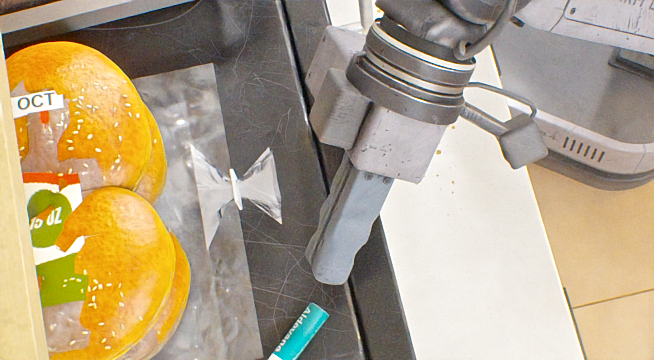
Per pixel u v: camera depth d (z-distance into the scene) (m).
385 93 0.601
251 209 0.737
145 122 0.684
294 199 0.737
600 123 1.727
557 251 1.935
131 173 0.673
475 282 1.004
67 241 0.644
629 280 1.910
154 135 0.726
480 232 1.017
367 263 0.722
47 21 0.718
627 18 0.652
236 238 0.732
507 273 1.004
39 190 0.662
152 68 0.774
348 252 0.661
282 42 0.772
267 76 0.765
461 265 1.009
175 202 0.743
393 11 0.606
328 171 0.743
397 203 1.032
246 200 0.739
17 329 0.505
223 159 0.749
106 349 0.638
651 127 1.718
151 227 0.650
